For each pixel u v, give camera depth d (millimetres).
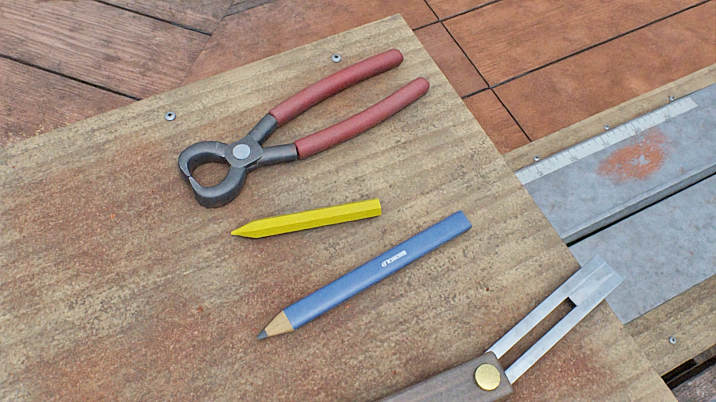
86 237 417
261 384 375
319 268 415
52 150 450
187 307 396
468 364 370
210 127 468
